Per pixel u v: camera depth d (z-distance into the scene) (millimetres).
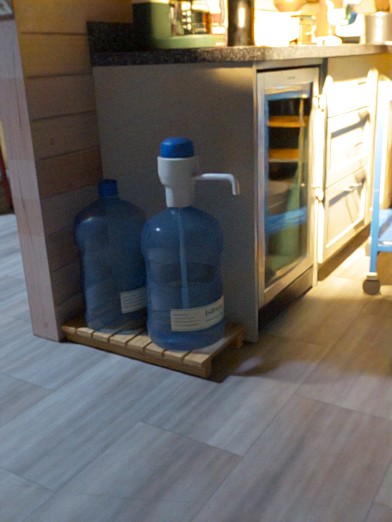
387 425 1466
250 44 2010
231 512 1208
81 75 1887
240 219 1800
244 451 1392
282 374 1719
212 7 2276
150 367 1789
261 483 1286
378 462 1336
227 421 1509
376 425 1467
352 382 1662
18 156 1797
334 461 1345
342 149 2343
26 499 1269
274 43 1905
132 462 1371
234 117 1705
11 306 2285
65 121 1854
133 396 1639
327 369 1735
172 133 1834
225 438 1442
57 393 1670
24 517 1218
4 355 1902
